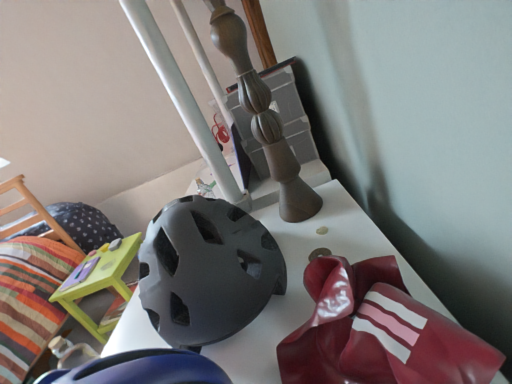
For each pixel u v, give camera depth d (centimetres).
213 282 30.2
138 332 43.6
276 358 30.0
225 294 30.6
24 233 153.7
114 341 44.1
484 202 22.8
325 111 67.6
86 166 186.7
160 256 31.4
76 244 148.7
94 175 196.6
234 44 40.9
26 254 124.1
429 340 17.9
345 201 51.9
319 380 25.8
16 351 98.9
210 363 22.5
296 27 61.8
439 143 25.8
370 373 22.1
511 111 16.9
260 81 44.1
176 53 137.0
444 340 17.5
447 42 19.8
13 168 170.4
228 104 70.2
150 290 31.2
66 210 164.3
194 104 55.8
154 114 165.5
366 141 46.4
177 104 55.0
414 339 18.4
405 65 26.1
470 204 24.8
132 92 148.7
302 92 89.0
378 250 37.6
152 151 192.3
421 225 37.6
